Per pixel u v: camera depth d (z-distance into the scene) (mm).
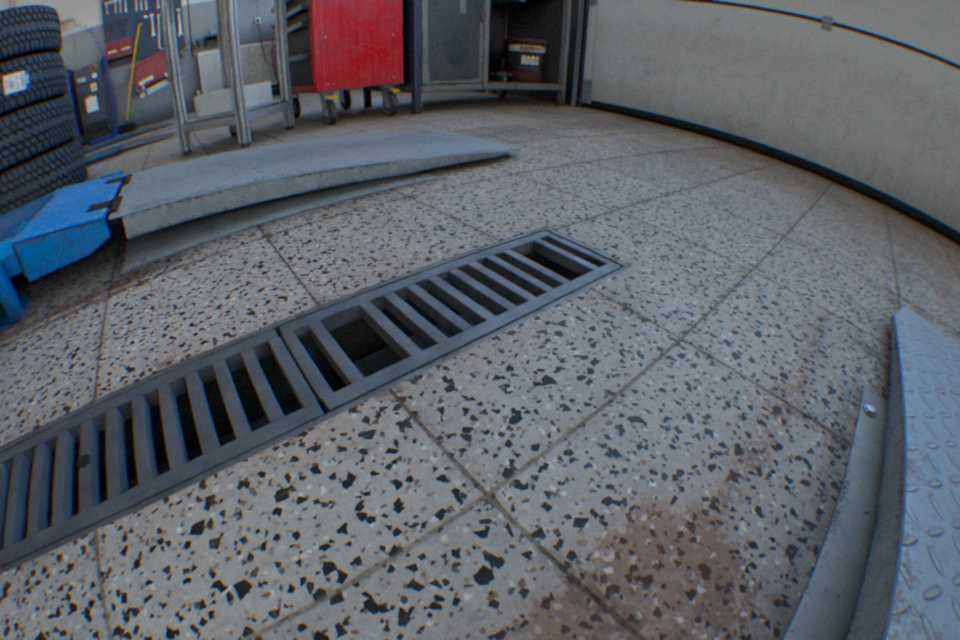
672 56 1956
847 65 1235
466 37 1868
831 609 180
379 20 1573
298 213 744
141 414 319
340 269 556
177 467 278
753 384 381
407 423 339
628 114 2364
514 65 2342
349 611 208
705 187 1026
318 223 698
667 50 1960
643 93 2213
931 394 282
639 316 480
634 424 342
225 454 297
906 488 187
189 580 204
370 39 1601
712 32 1704
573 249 636
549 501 282
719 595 211
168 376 365
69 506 230
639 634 197
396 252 601
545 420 346
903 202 1267
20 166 902
